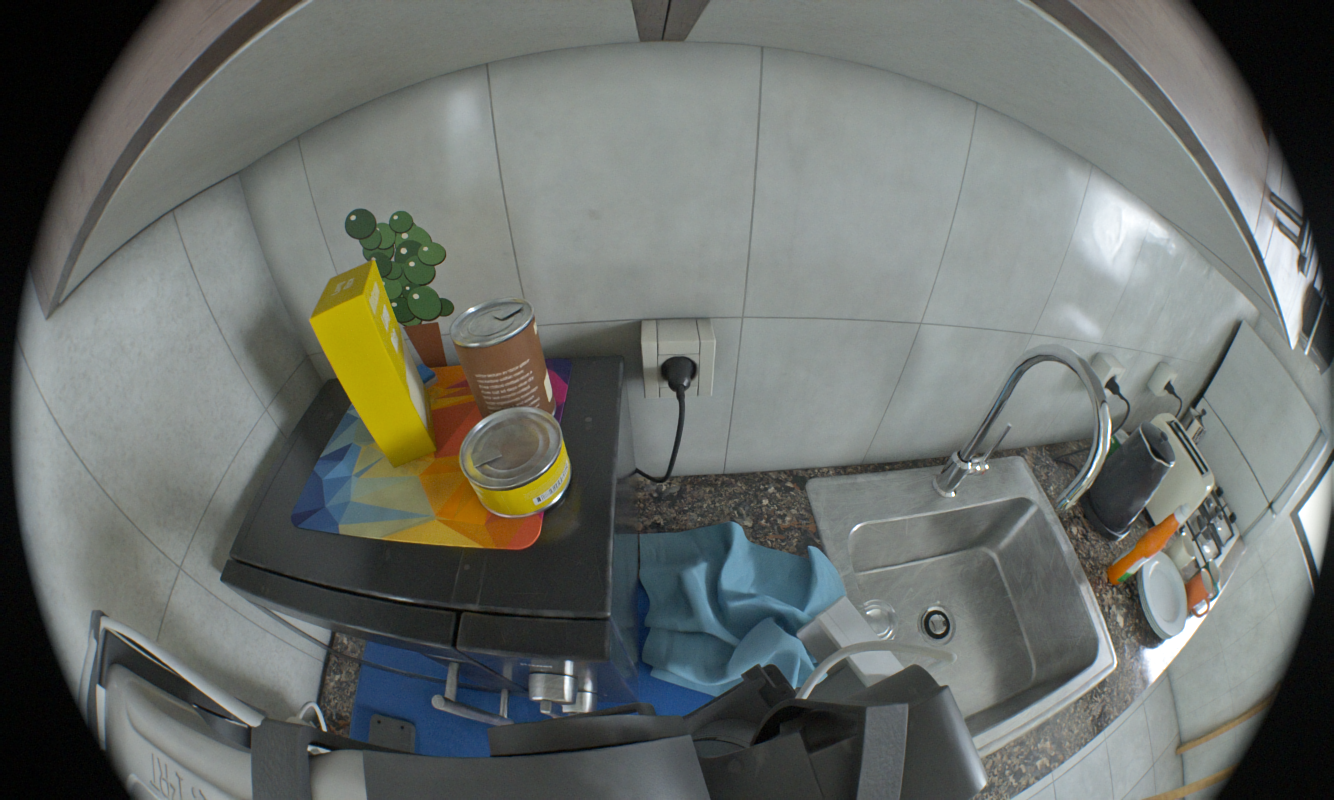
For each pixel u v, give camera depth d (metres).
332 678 0.375
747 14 0.147
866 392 0.564
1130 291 0.408
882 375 0.542
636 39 0.237
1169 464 0.367
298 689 0.318
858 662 0.164
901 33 0.122
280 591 0.231
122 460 0.125
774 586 0.526
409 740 0.332
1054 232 0.365
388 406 0.298
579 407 0.400
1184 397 0.635
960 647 0.565
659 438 0.609
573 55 0.262
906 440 0.647
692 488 0.652
